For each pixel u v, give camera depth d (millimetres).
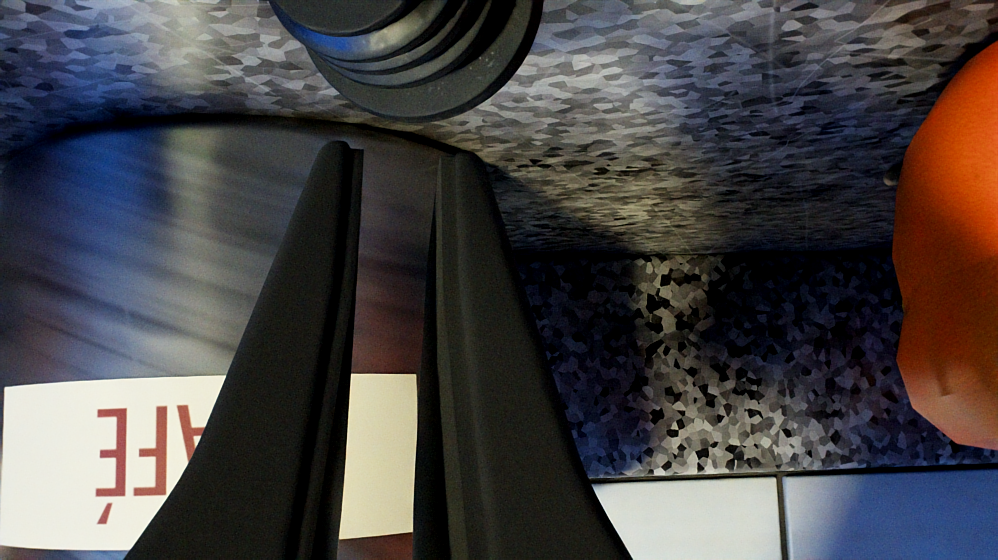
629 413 359
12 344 198
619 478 372
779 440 363
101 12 145
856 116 207
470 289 62
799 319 370
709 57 170
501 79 107
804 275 373
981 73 151
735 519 372
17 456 191
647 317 365
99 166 189
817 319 371
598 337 362
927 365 172
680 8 150
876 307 374
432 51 95
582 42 162
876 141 226
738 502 373
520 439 54
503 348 59
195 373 181
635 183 259
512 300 61
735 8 150
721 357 365
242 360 56
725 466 360
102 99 182
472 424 55
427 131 208
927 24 159
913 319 180
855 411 367
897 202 188
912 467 384
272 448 52
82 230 189
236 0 142
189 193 186
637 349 362
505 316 60
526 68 173
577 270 364
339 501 72
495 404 56
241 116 192
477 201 67
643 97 190
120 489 179
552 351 359
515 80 179
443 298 62
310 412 54
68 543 181
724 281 369
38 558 185
